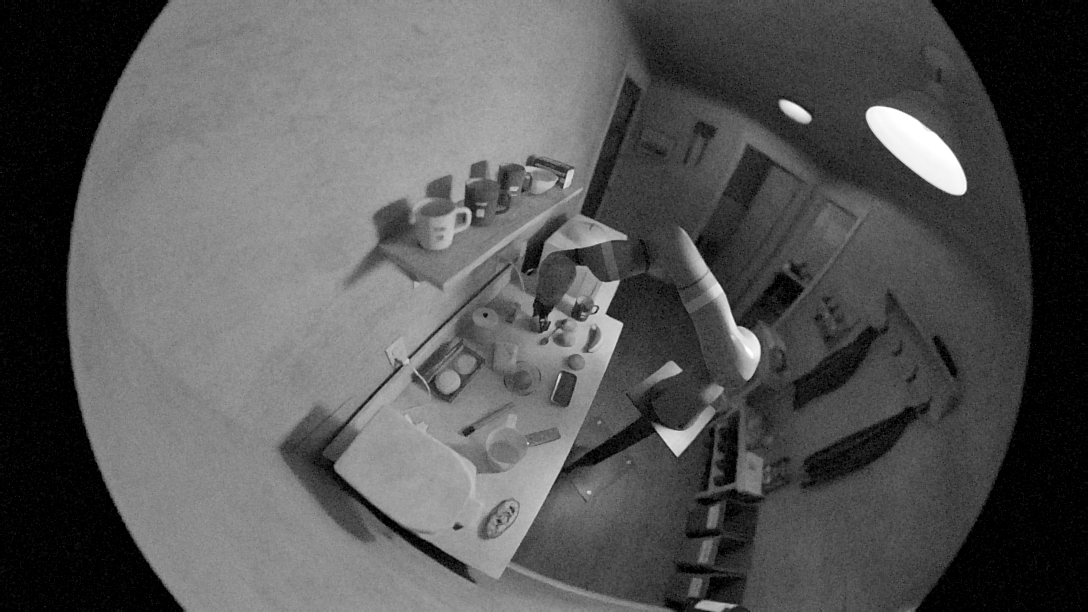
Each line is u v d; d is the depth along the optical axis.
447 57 0.364
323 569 0.136
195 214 0.122
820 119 0.920
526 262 1.500
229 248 0.189
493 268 1.131
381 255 0.517
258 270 0.249
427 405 0.778
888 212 0.802
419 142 0.450
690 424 0.858
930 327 0.398
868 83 0.288
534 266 1.683
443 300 0.869
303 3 0.095
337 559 0.181
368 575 0.198
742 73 1.094
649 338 2.530
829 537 0.455
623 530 1.225
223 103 0.094
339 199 0.351
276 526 0.135
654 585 0.932
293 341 0.358
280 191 0.239
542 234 1.515
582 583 0.940
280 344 0.328
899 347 0.570
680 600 0.738
